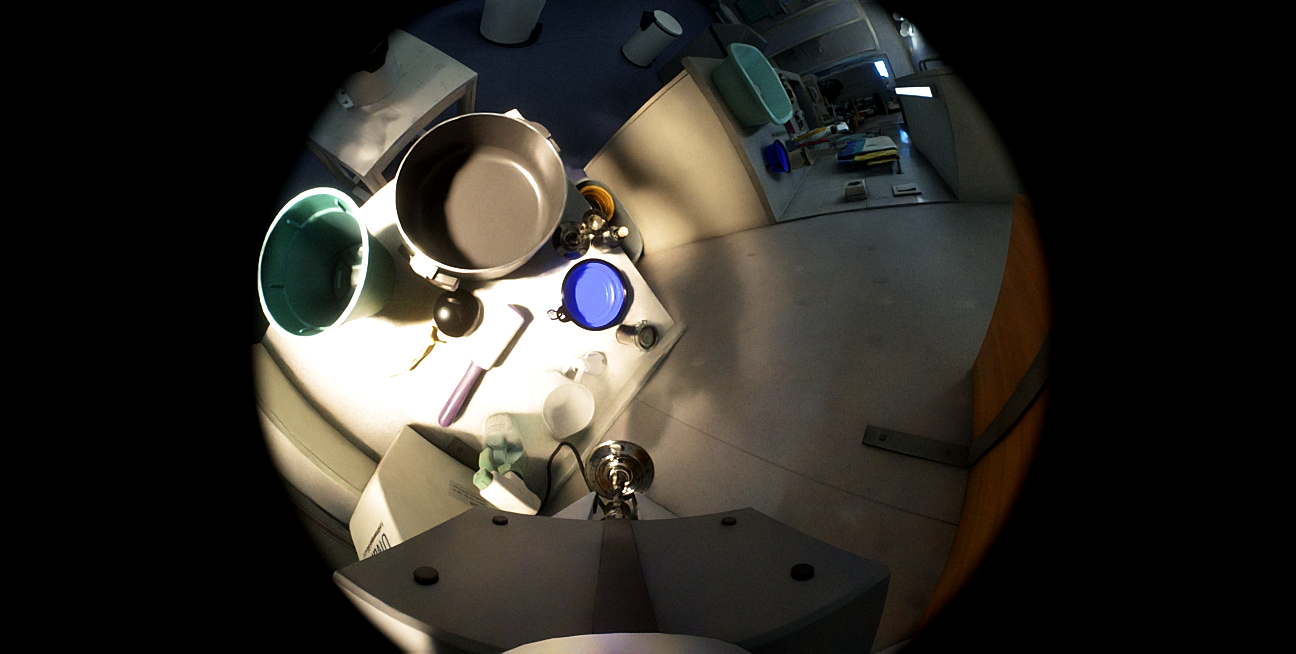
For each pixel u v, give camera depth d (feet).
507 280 1.210
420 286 0.917
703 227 3.087
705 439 1.120
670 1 4.237
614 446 0.796
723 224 2.852
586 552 0.185
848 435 0.733
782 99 1.959
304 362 0.484
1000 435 0.214
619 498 0.603
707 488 0.925
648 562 0.173
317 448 0.415
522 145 0.963
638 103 4.299
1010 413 0.194
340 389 0.637
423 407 0.954
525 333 1.302
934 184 1.161
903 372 0.722
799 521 0.628
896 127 2.699
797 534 0.192
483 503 0.897
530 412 1.344
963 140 0.578
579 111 3.561
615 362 1.686
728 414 1.152
